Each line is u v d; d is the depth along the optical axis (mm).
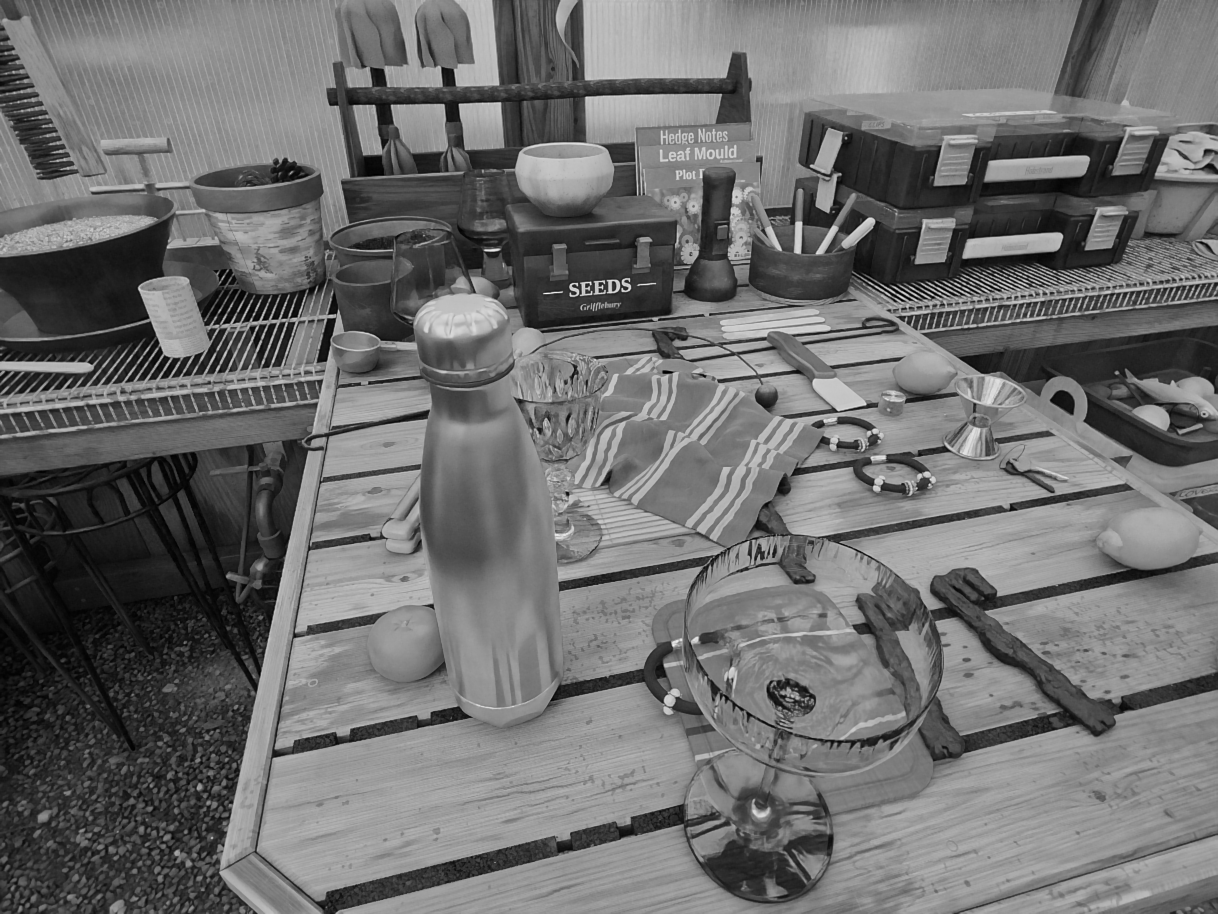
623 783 401
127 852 1159
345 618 509
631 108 1328
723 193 952
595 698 450
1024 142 1055
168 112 1160
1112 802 391
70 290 882
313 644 488
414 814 387
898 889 353
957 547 570
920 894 351
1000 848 370
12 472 839
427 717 442
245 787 400
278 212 995
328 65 1178
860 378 819
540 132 1248
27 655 1414
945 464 670
